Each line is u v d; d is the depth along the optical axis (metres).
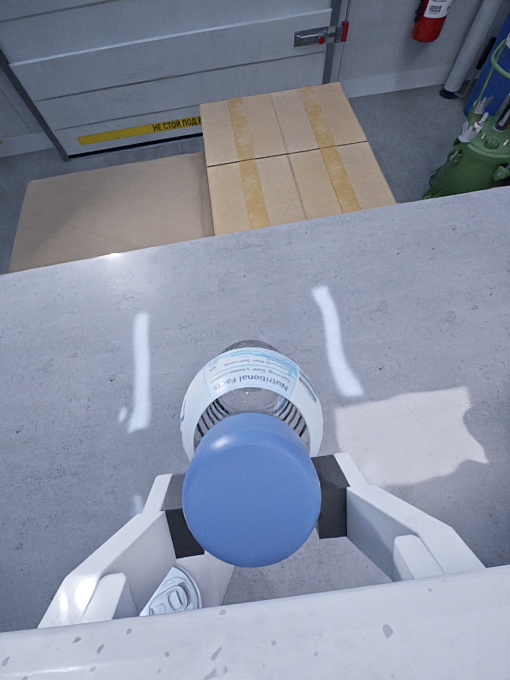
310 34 1.444
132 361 0.418
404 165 1.621
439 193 1.355
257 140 0.859
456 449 0.346
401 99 1.843
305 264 0.460
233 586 0.311
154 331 0.434
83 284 0.476
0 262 1.560
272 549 0.065
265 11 1.371
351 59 1.704
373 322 0.415
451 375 0.379
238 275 0.461
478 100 1.101
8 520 0.351
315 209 0.743
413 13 1.549
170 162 1.078
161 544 0.076
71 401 0.402
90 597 0.055
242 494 0.064
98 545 0.335
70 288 0.475
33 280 0.487
